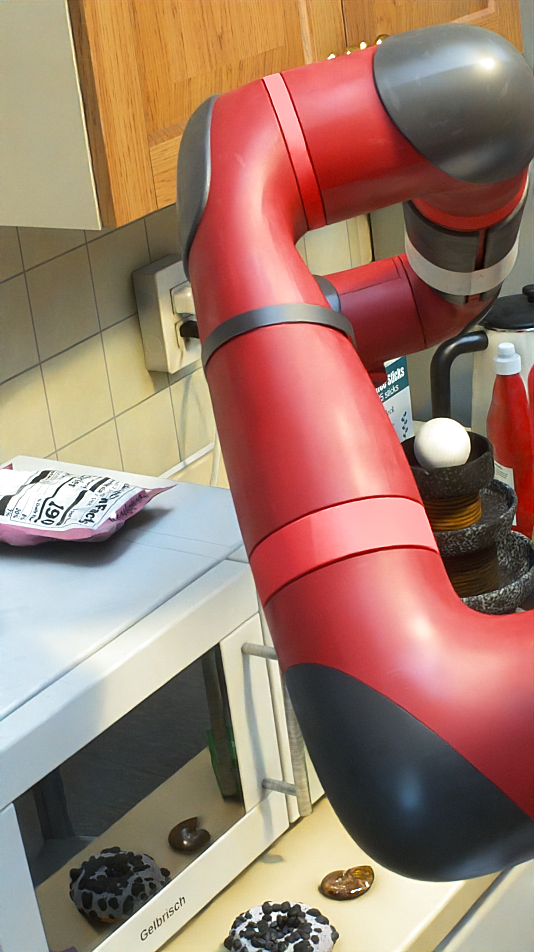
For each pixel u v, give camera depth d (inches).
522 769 35.76
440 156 42.24
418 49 42.03
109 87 55.31
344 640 37.05
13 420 70.49
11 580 55.44
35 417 71.57
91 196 56.63
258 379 39.58
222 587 53.47
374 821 36.30
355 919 54.25
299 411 39.06
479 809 35.68
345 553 37.70
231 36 60.32
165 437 78.95
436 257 51.19
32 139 57.12
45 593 54.27
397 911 54.35
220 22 59.69
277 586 38.39
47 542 57.82
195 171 42.01
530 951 61.85
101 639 51.02
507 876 59.55
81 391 73.75
